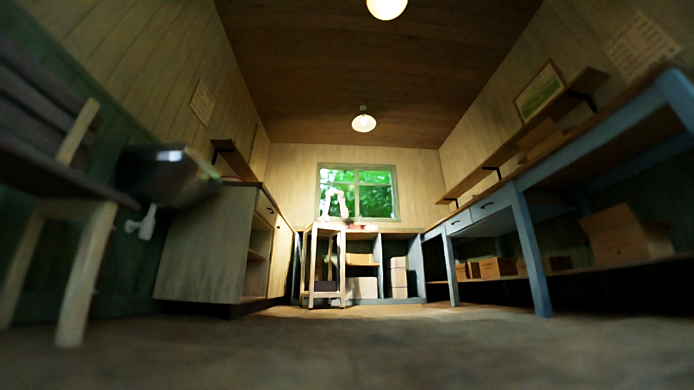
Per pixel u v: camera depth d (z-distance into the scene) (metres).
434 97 2.635
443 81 2.406
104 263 0.889
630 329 0.546
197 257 1.266
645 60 0.863
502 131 2.174
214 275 1.236
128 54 0.936
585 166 1.096
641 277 0.940
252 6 1.680
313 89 2.551
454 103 2.711
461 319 1.202
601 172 1.149
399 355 0.614
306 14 1.766
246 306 1.389
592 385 0.299
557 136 1.118
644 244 0.694
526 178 1.182
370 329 1.003
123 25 0.872
